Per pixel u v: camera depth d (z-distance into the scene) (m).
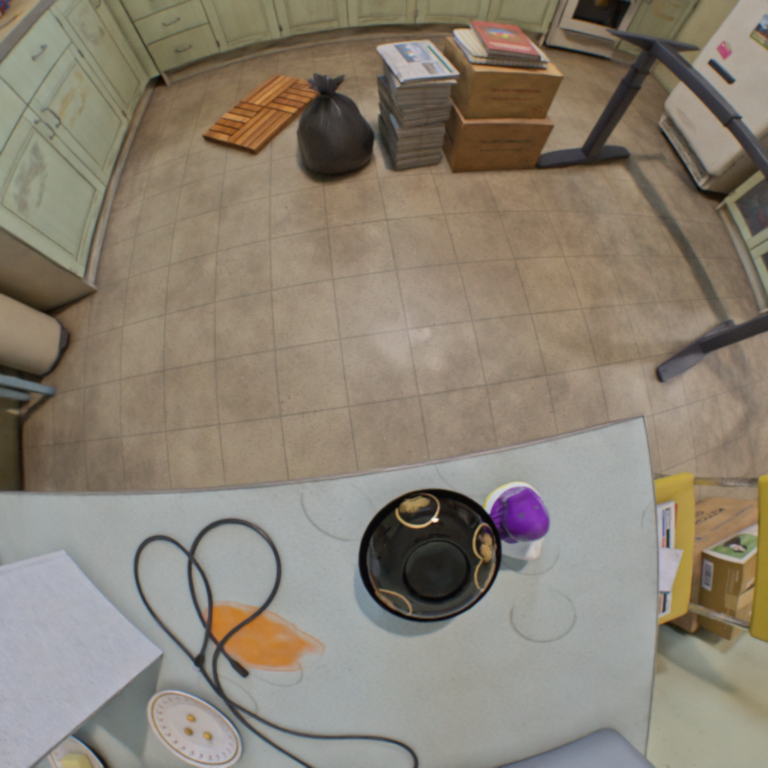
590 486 0.352
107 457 1.086
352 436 1.106
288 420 1.116
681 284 1.222
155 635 0.313
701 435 1.089
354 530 0.346
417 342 1.165
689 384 1.132
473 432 1.107
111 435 1.103
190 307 1.198
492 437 1.103
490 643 0.317
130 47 1.146
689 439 1.087
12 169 0.660
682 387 1.129
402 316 1.183
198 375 1.147
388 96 1.060
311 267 1.222
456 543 0.241
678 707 0.459
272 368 1.150
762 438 1.075
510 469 0.358
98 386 1.141
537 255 1.233
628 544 0.336
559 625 0.319
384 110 1.175
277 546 0.342
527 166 1.305
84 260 1.108
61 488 1.055
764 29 0.564
